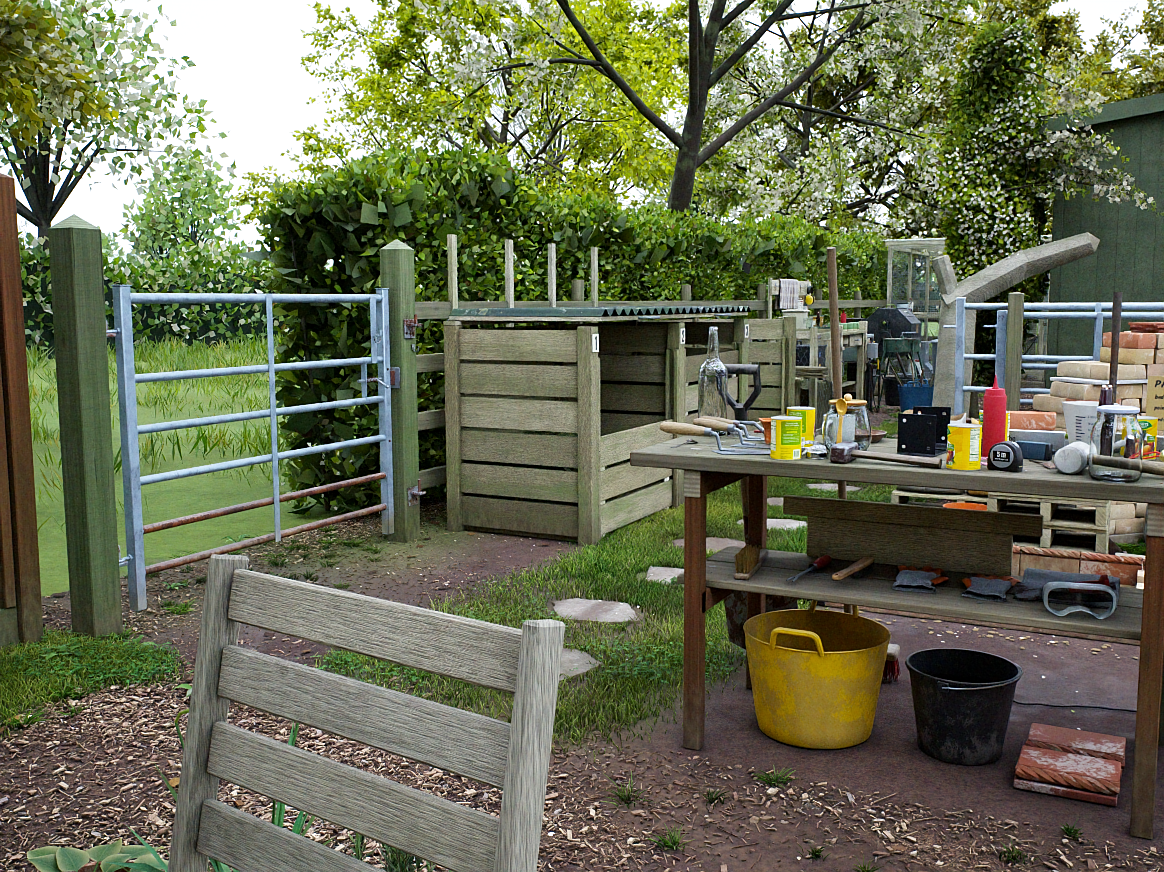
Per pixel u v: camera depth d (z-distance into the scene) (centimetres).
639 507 579.8
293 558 508.6
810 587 280.2
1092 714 312.0
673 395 614.9
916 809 254.8
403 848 99.7
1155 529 232.2
